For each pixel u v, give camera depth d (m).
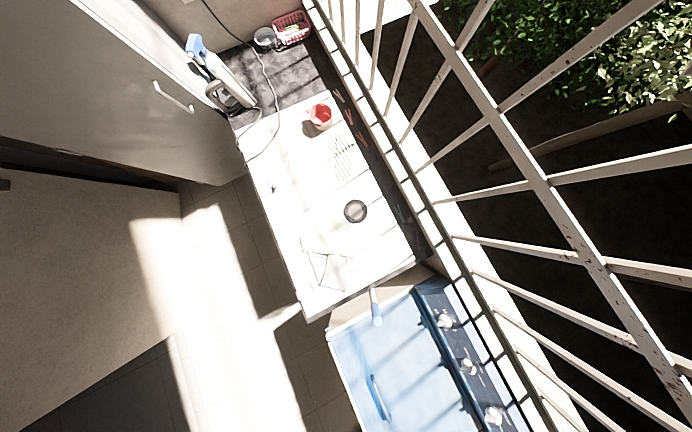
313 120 0.960
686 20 3.788
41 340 0.869
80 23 0.514
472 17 0.318
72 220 1.054
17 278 0.847
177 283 1.542
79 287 1.020
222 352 1.527
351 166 0.937
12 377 0.782
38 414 0.818
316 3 1.023
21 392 0.793
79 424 1.437
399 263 0.856
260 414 1.448
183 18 0.886
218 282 1.625
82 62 0.584
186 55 0.933
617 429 0.427
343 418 1.443
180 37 0.944
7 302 0.810
